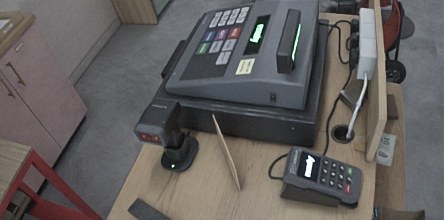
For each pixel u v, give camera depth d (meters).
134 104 2.353
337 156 0.793
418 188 1.584
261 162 0.820
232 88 0.786
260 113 0.788
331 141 0.825
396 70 1.951
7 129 1.617
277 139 0.833
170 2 3.220
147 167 0.865
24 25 1.614
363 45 0.816
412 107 1.933
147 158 0.885
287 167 0.684
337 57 1.020
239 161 0.833
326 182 0.674
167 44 2.759
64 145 2.065
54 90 1.929
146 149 0.905
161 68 2.565
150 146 0.910
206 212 0.756
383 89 0.696
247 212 0.739
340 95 0.909
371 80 0.847
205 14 1.108
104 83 2.566
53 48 2.359
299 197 0.714
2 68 1.542
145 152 0.899
